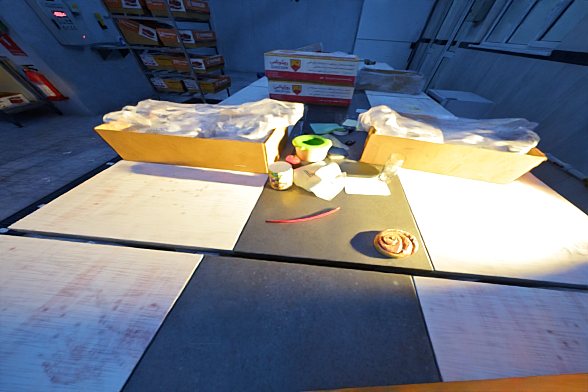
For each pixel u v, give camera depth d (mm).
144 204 603
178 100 3860
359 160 860
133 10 2012
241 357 337
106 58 3040
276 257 507
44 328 354
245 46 5903
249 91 1688
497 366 344
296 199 654
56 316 369
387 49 5542
